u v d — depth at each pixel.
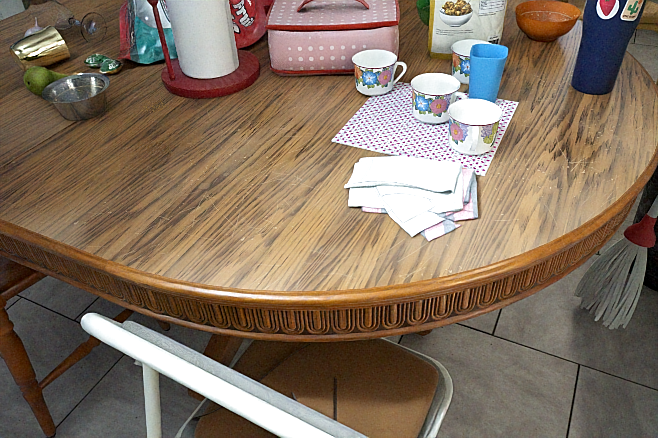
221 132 0.979
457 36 1.125
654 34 3.103
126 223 0.790
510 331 1.539
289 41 1.088
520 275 0.742
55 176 0.893
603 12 0.926
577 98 1.016
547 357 1.467
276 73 1.150
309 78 1.134
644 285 1.649
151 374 0.792
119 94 1.115
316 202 0.807
